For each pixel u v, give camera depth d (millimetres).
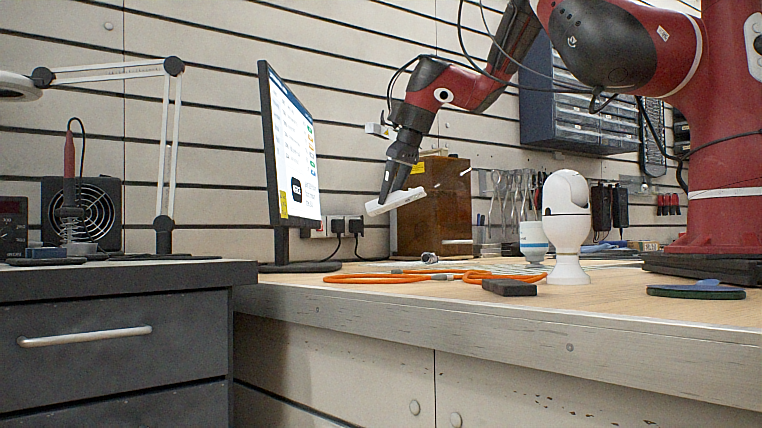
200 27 1498
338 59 1751
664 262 977
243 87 1554
